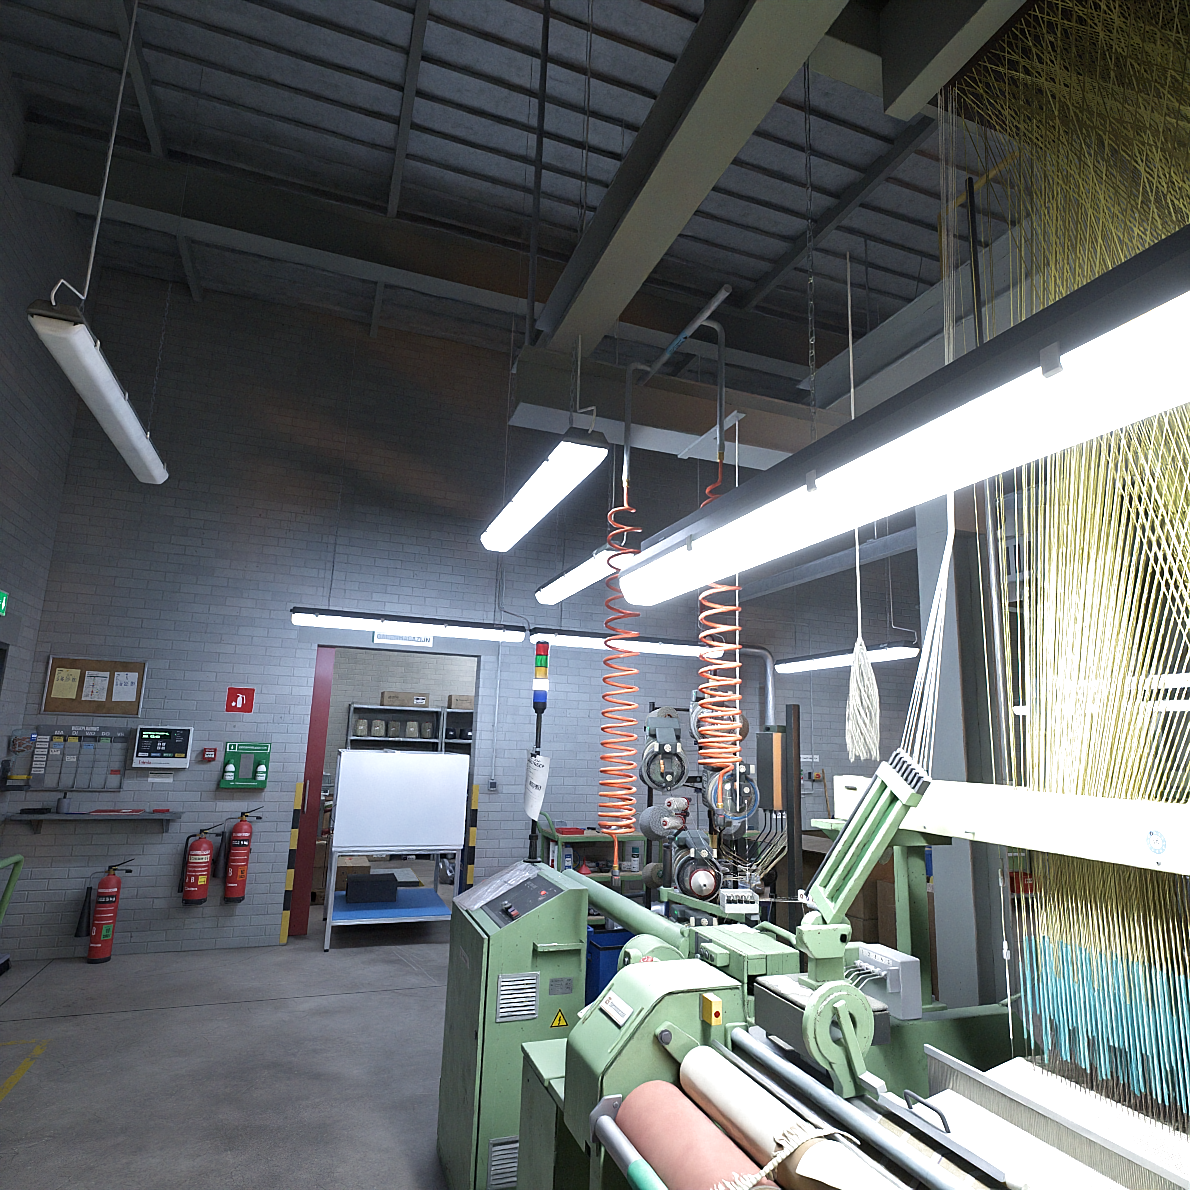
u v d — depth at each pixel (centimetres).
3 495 469.7
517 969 254.3
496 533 325.3
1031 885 795.2
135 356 602.6
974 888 306.7
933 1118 126.7
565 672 685.6
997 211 511.0
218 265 595.9
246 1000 452.7
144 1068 358.4
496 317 652.1
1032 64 146.6
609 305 240.1
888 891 343.5
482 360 707.2
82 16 393.4
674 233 205.4
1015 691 873.8
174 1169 277.2
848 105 431.1
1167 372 80.1
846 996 138.4
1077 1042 130.0
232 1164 281.5
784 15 143.6
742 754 735.5
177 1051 378.3
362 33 397.0
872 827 156.1
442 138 460.2
